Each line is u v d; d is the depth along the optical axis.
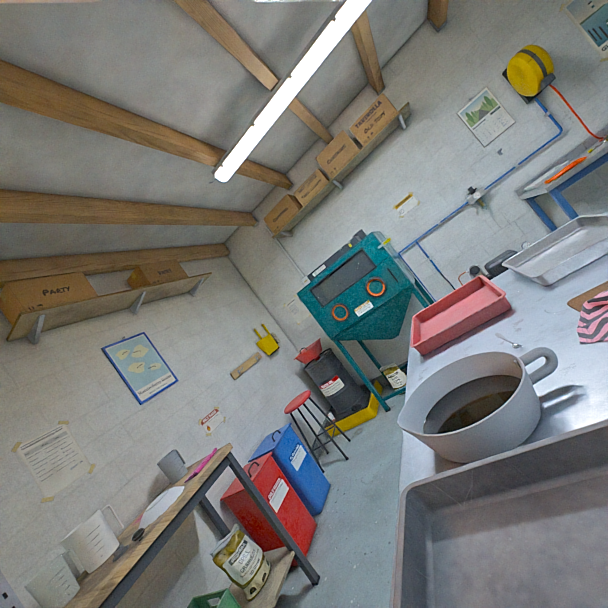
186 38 1.330
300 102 2.157
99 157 1.555
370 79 2.494
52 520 1.315
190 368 2.317
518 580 0.266
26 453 1.376
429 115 2.544
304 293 2.717
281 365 3.203
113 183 1.762
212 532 1.760
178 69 1.428
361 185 2.887
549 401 0.423
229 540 1.531
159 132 1.552
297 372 3.346
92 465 1.527
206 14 1.155
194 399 2.186
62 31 1.042
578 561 0.251
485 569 0.291
